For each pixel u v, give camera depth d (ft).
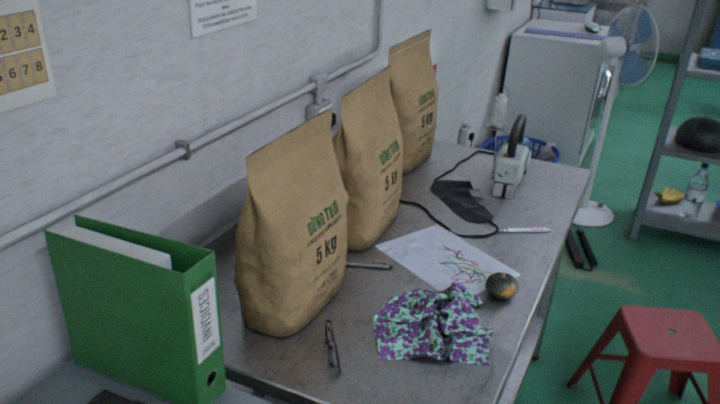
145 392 3.836
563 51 12.723
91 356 3.918
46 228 3.767
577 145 13.427
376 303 4.723
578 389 7.786
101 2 3.716
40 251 3.769
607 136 15.526
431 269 5.150
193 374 3.548
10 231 3.494
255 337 4.337
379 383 3.984
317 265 4.311
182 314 3.354
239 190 5.537
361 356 4.201
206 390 3.690
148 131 4.337
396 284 4.950
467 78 11.238
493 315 4.640
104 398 3.786
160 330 3.498
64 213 3.740
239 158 5.413
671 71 21.078
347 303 4.711
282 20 5.477
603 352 8.412
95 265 3.490
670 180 13.347
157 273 3.293
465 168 6.953
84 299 3.679
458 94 10.977
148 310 3.465
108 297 3.570
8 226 3.528
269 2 5.237
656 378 8.003
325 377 4.016
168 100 4.439
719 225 10.719
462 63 10.723
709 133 10.038
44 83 3.493
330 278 4.563
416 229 5.725
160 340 3.539
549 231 5.771
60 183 3.777
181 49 4.428
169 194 4.703
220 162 5.180
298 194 4.075
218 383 3.794
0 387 3.755
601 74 12.820
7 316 3.673
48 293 3.904
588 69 12.673
